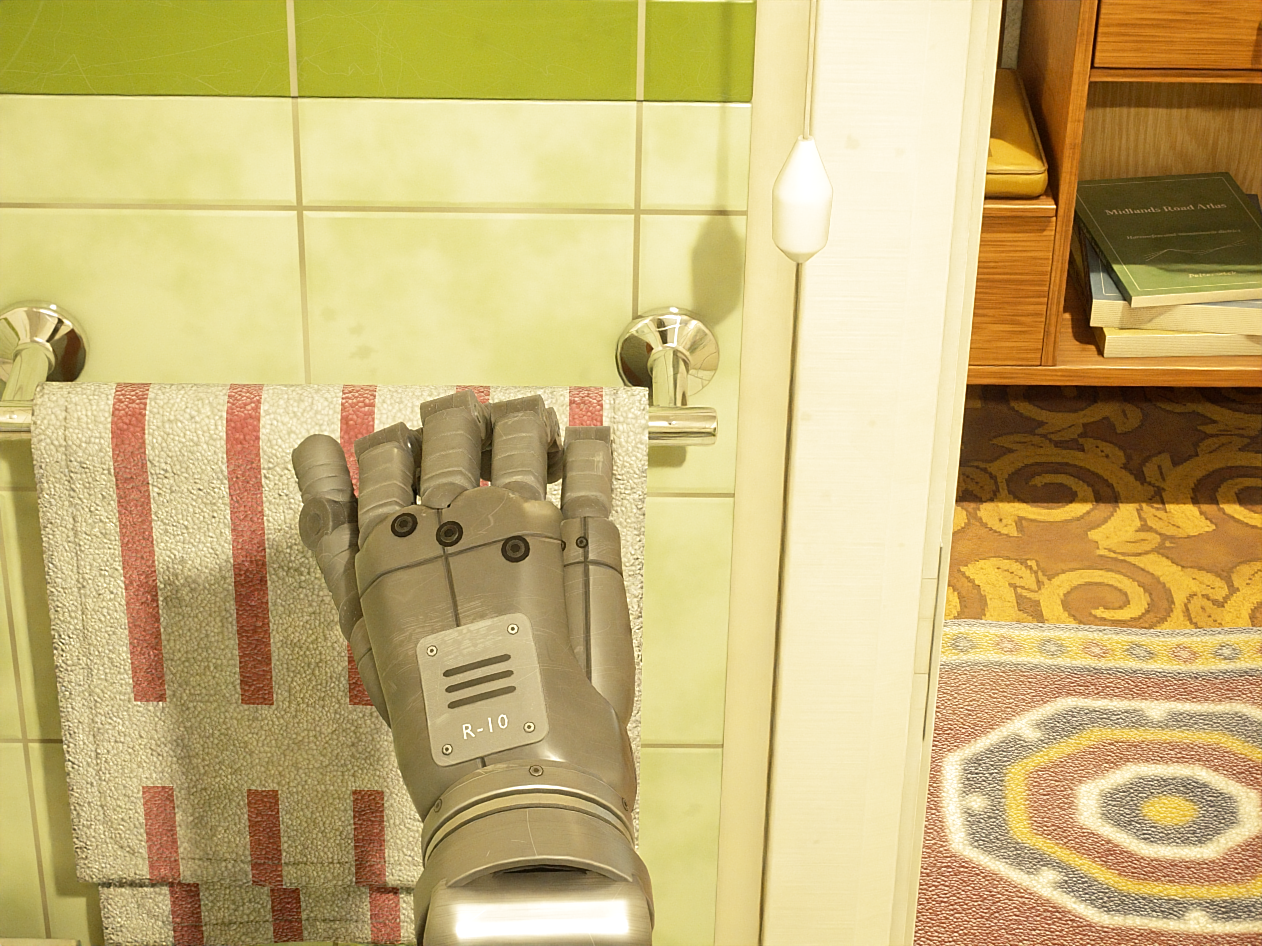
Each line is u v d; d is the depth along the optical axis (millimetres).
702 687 1452
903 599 1415
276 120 1281
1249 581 3218
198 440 1267
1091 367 3184
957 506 3335
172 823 1386
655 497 1390
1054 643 3103
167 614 1319
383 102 1277
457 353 1346
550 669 818
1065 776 2911
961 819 2851
